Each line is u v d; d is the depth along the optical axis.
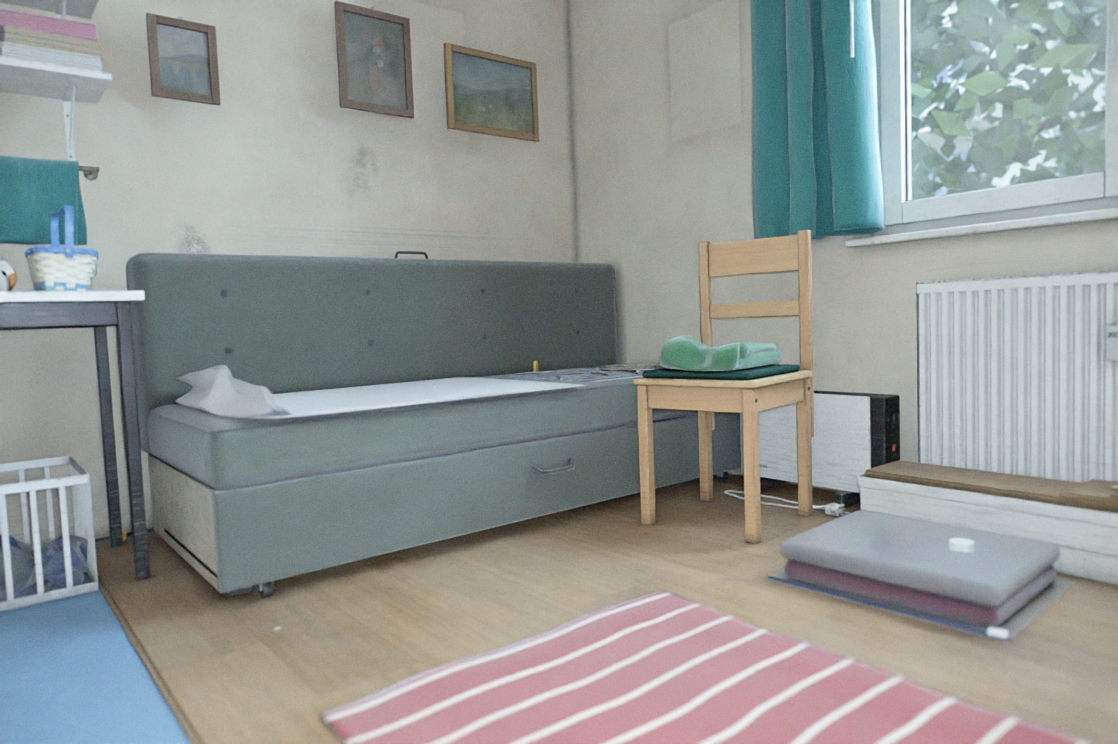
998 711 1.173
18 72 1.993
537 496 2.259
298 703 1.283
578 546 2.111
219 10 2.614
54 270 1.967
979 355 2.119
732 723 1.159
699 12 2.970
